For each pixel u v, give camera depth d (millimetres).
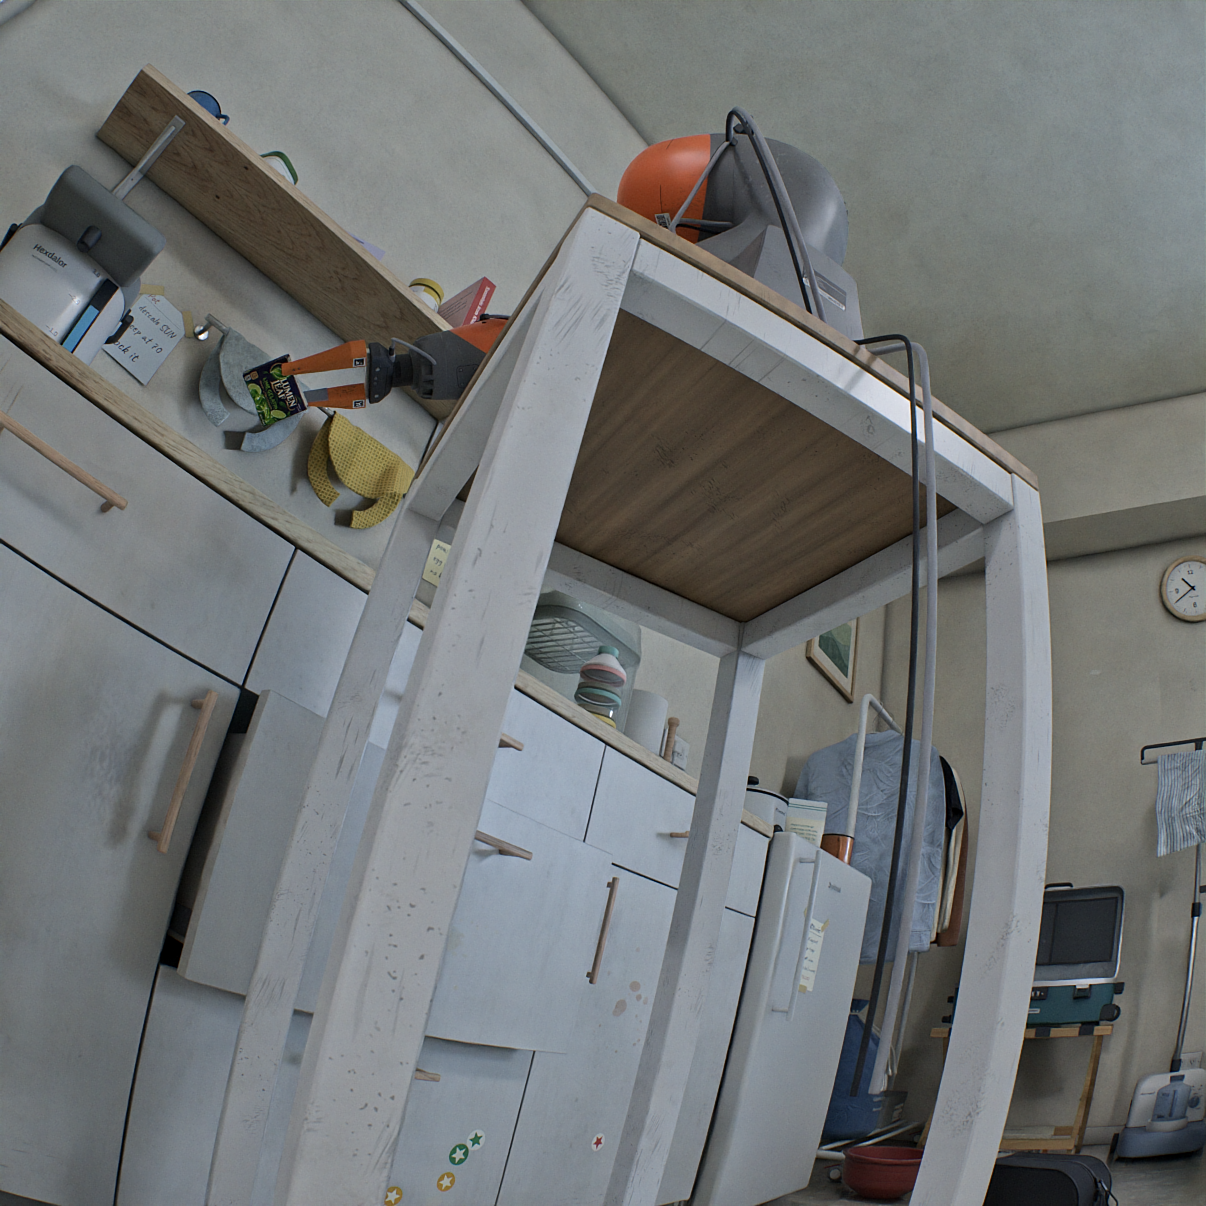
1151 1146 1396
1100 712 2711
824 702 2909
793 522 639
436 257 1672
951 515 570
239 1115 454
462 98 1802
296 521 798
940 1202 306
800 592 731
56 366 598
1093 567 3007
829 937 1566
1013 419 3210
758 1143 1266
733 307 438
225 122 1087
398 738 290
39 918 520
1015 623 470
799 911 1463
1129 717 2615
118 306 865
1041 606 479
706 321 435
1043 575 493
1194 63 1488
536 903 911
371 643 634
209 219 1209
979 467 499
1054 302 2596
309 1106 217
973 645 3236
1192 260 2150
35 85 925
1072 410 3041
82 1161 466
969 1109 331
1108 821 2482
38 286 744
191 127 1025
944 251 2580
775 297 457
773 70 2137
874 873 2189
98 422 635
